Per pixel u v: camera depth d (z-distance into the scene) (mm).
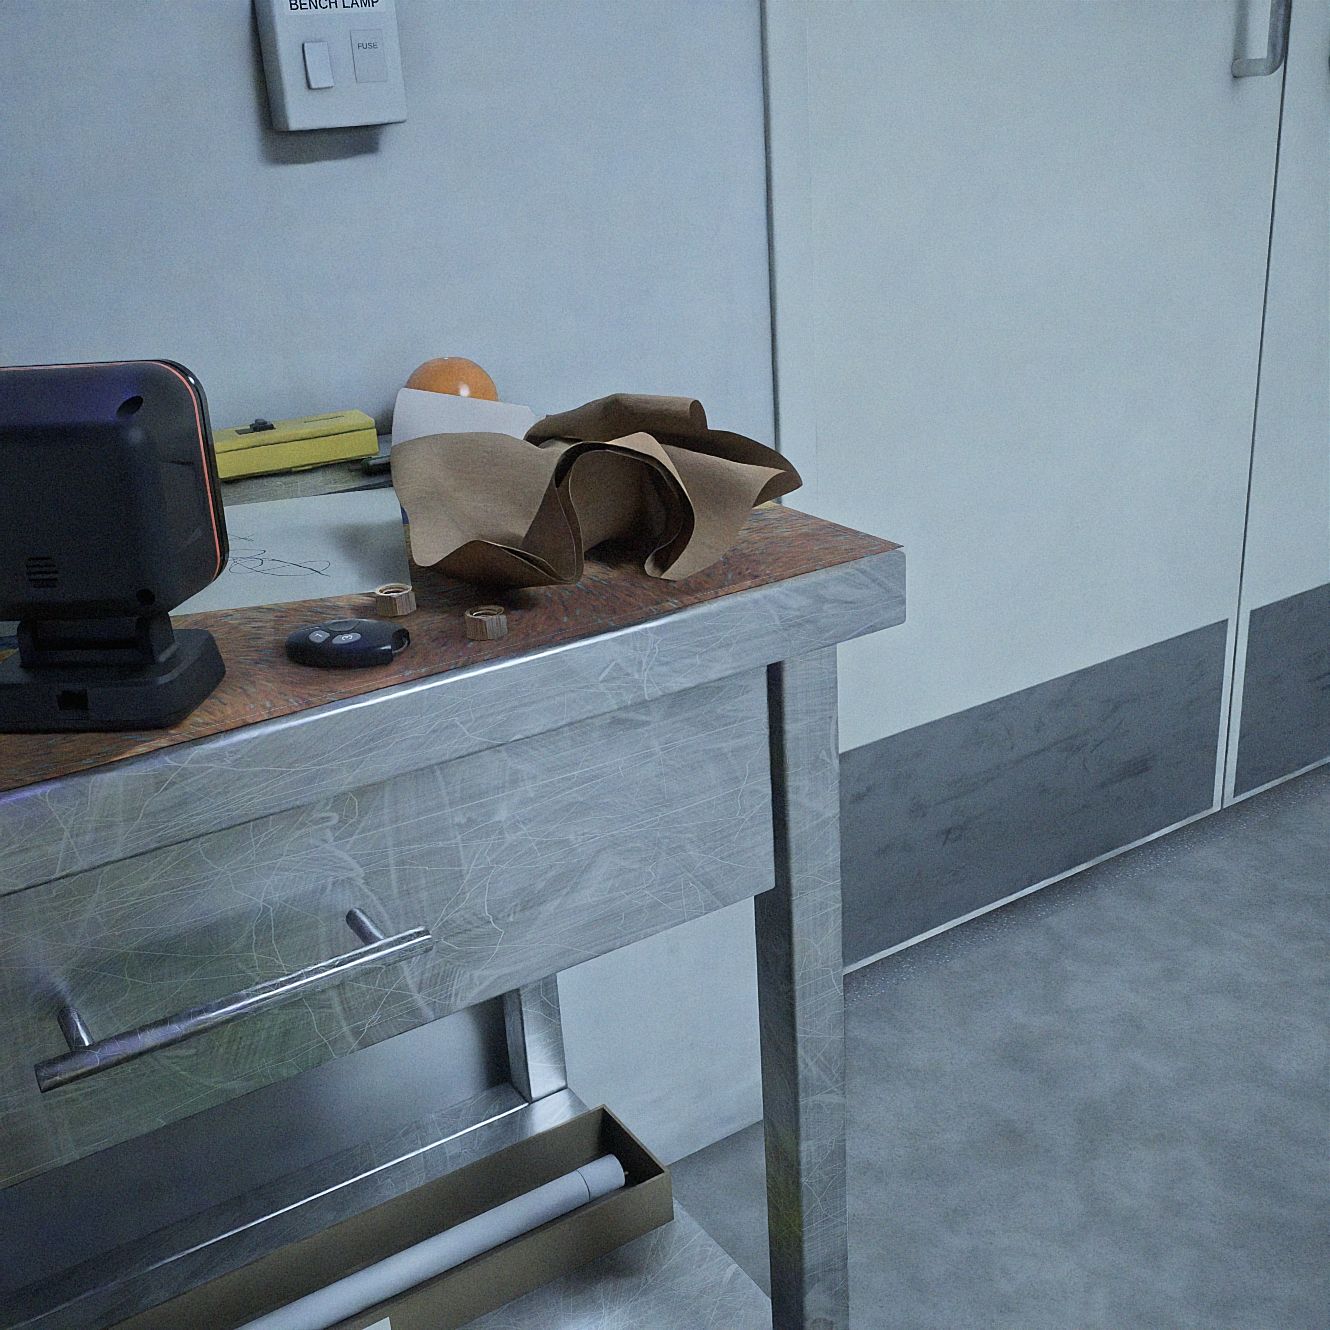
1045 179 1586
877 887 1755
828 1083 895
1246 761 2085
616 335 1198
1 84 919
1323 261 1870
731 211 1223
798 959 851
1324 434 1971
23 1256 1148
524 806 723
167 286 1005
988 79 1508
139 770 586
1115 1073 1584
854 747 1672
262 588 778
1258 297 1823
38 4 918
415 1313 1033
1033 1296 1309
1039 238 1605
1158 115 1648
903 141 1473
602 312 1186
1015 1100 1553
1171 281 1734
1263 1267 1323
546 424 836
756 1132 1532
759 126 1214
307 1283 1097
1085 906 1893
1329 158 1821
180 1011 656
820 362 1496
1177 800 2024
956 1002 1720
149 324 1005
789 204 1242
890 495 1595
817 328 1482
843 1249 947
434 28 1052
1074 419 1712
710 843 794
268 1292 1081
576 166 1139
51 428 574
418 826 694
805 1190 911
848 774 1677
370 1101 1281
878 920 1772
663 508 816
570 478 731
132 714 608
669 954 1417
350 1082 1264
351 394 1094
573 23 1105
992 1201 1420
